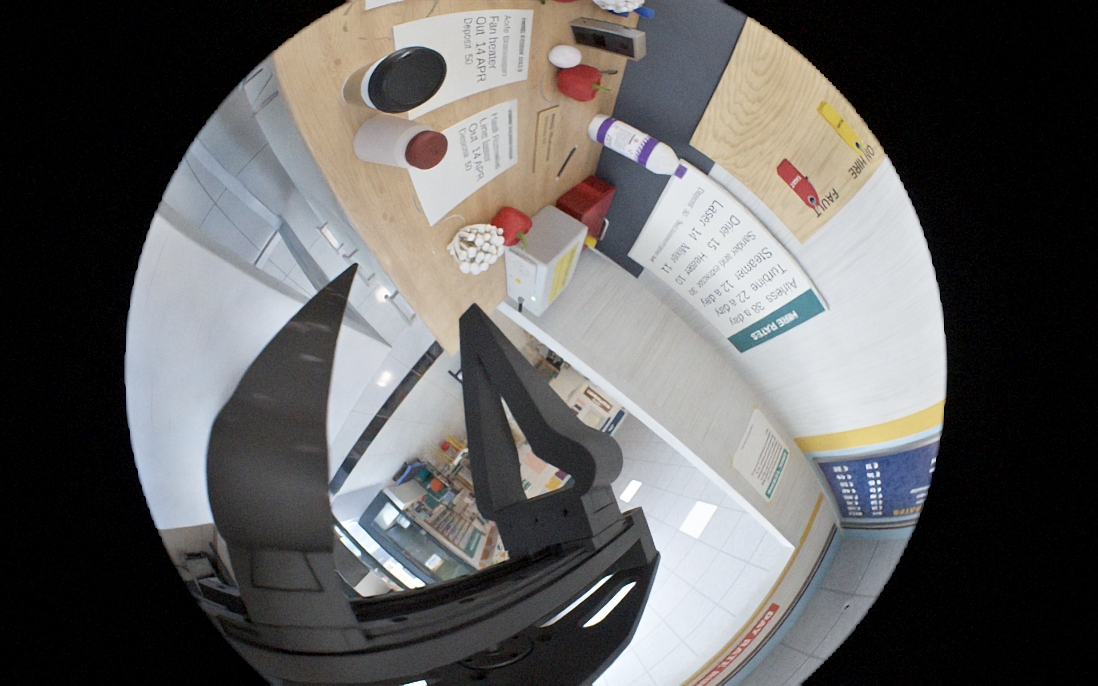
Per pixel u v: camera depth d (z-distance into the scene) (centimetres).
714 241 63.0
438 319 61.9
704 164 46.1
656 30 15.9
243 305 16.2
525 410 8.4
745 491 88.0
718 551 246.6
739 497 90.0
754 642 59.8
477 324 10.0
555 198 66.3
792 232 39.1
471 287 65.2
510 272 73.2
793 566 75.8
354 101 10.0
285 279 81.7
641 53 17.3
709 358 101.0
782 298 56.4
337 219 43.8
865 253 20.9
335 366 38.7
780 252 46.9
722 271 69.0
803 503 86.4
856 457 51.2
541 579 5.1
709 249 66.6
